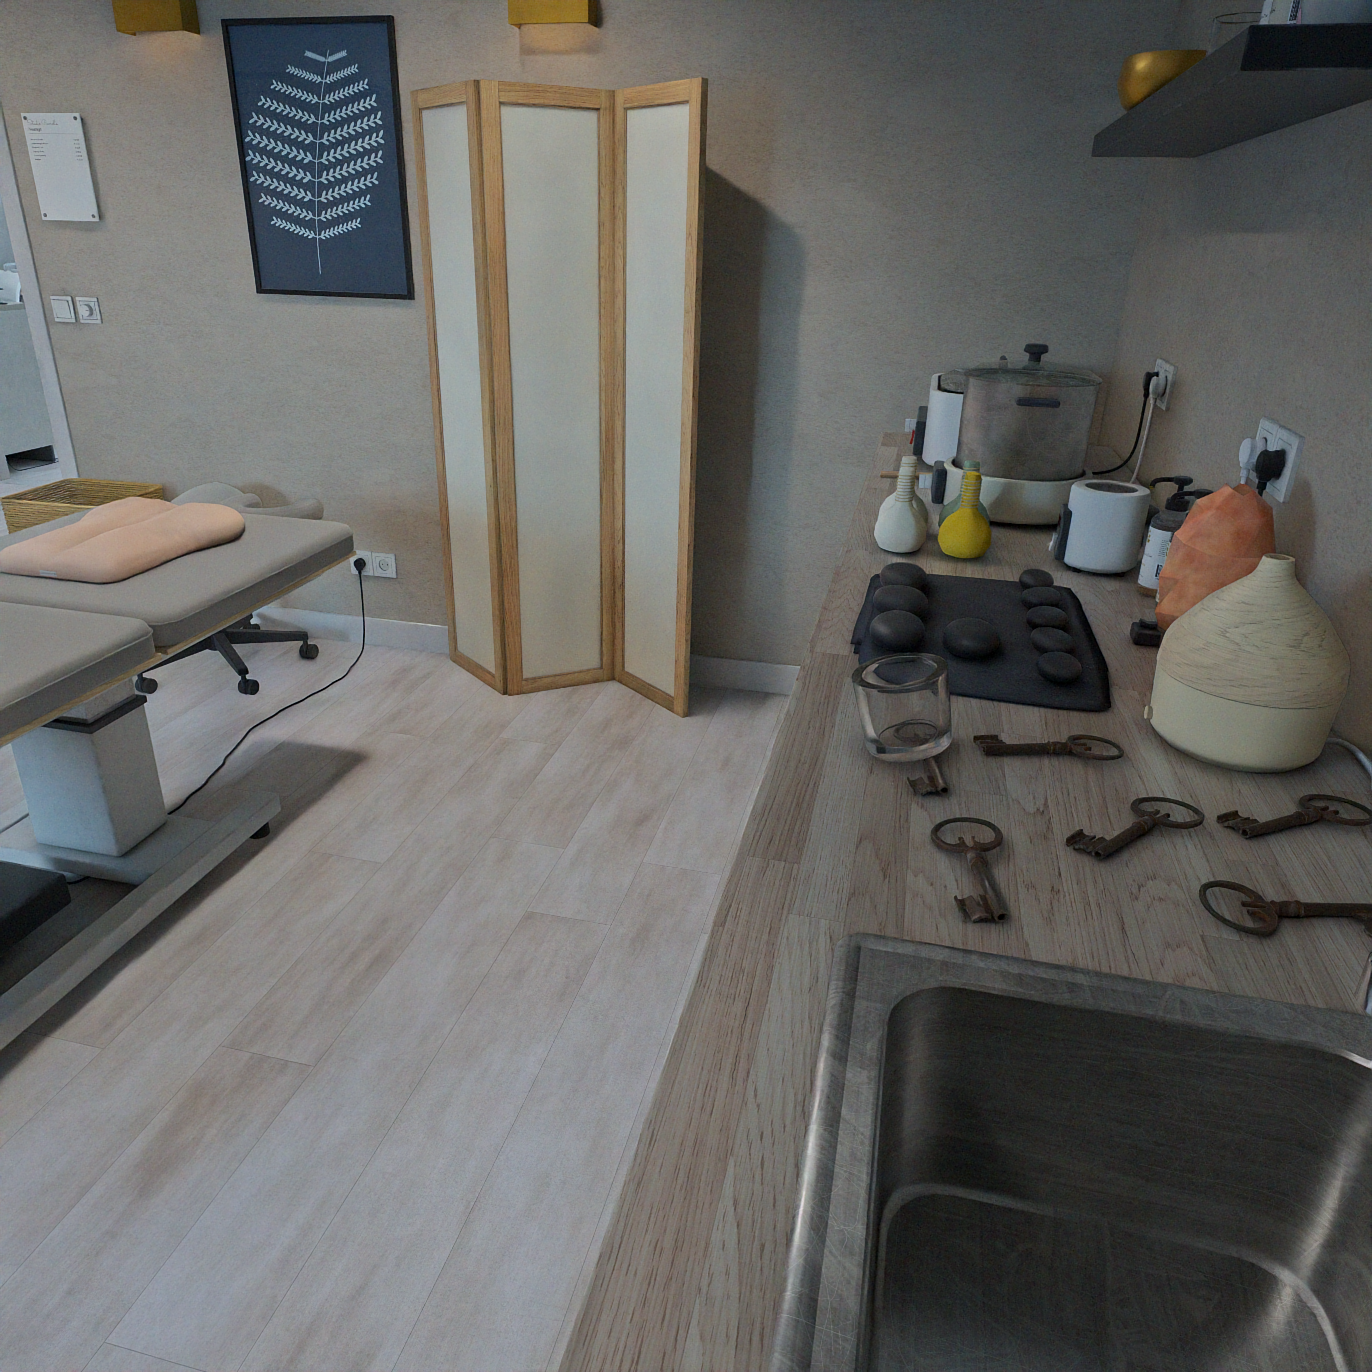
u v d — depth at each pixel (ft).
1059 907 2.535
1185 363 6.362
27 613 6.282
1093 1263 2.265
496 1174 5.276
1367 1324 2.027
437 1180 5.235
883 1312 2.151
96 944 6.452
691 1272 1.623
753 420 9.874
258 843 8.036
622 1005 6.449
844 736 3.375
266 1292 4.666
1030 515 5.783
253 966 6.707
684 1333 1.532
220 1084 5.784
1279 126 4.881
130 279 10.870
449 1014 6.340
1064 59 8.182
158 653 6.369
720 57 8.754
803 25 8.519
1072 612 4.422
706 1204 1.737
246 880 7.581
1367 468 3.594
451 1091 5.776
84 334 11.256
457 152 8.942
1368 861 2.758
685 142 8.376
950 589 4.660
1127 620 4.478
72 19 9.953
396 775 9.080
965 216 8.775
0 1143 5.382
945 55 8.363
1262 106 4.202
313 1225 4.984
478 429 9.809
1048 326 8.949
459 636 11.242
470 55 9.221
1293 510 4.249
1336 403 3.936
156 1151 5.358
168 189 10.385
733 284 9.439
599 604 10.724
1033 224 8.677
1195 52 5.908
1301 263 4.508
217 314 10.786
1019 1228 2.341
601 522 10.367
